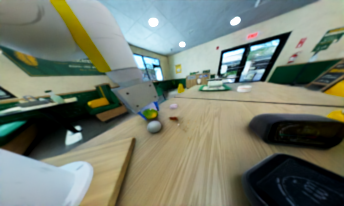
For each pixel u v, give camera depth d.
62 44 0.076
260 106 0.272
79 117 1.842
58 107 1.570
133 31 1.933
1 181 0.058
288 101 0.282
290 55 2.270
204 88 0.760
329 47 1.914
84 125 1.493
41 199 0.070
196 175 0.106
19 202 0.061
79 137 1.130
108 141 0.194
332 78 1.636
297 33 2.036
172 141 0.168
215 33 2.534
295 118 0.113
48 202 0.073
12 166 0.065
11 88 1.186
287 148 0.125
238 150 0.132
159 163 0.127
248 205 0.077
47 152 0.915
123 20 1.567
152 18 1.609
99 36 0.097
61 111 1.609
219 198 0.084
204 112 0.280
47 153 0.900
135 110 0.183
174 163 0.124
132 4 1.274
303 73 2.313
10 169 0.063
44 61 1.372
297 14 1.907
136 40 2.354
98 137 0.214
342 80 0.431
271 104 0.276
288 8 1.820
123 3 1.241
